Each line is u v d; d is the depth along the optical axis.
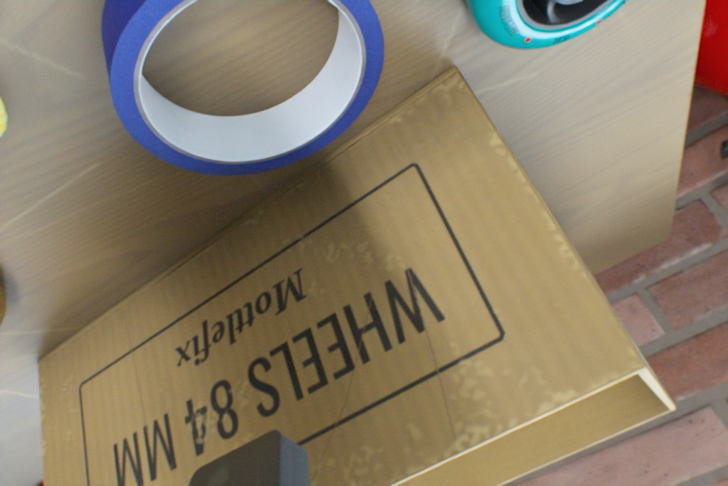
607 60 0.294
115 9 0.171
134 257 0.297
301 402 0.245
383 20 0.225
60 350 0.341
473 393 0.209
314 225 0.271
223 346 0.276
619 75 0.308
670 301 0.599
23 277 0.280
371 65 0.207
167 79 0.214
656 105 0.347
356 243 0.255
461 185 0.237
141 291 0.320
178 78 0.215
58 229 0.261
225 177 0.270
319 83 0.234
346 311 0.247
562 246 0.209
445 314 0.224
